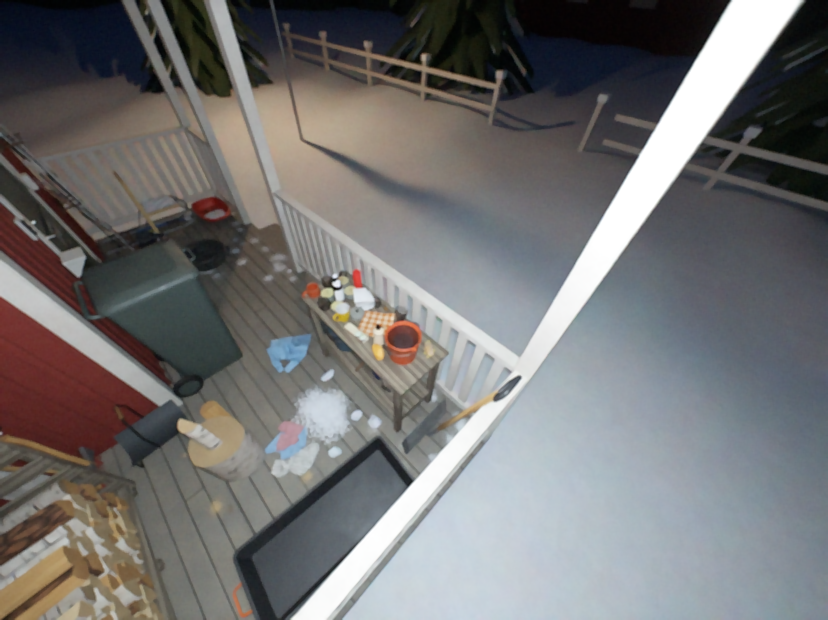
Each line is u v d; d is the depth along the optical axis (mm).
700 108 625
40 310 1425
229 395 2378
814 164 4115
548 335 1240
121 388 1933
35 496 1441
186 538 1787
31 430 1691
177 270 1830
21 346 1464
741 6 530
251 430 2206
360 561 1012
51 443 1818
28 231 1779
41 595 1188
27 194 2336
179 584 1655
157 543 1768
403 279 1927
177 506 1890
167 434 2139
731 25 547
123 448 2103
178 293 1861
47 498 1441
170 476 1997
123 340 2091
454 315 1739
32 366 1539
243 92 2081
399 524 1082
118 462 2047
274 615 1569
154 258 1891
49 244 1946
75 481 1964
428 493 1148
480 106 6929
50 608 1211
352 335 1890
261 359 2600
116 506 1741
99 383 1820
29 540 1339
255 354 2632
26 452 1365
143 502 1899
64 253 1991
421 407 2368
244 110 2156
